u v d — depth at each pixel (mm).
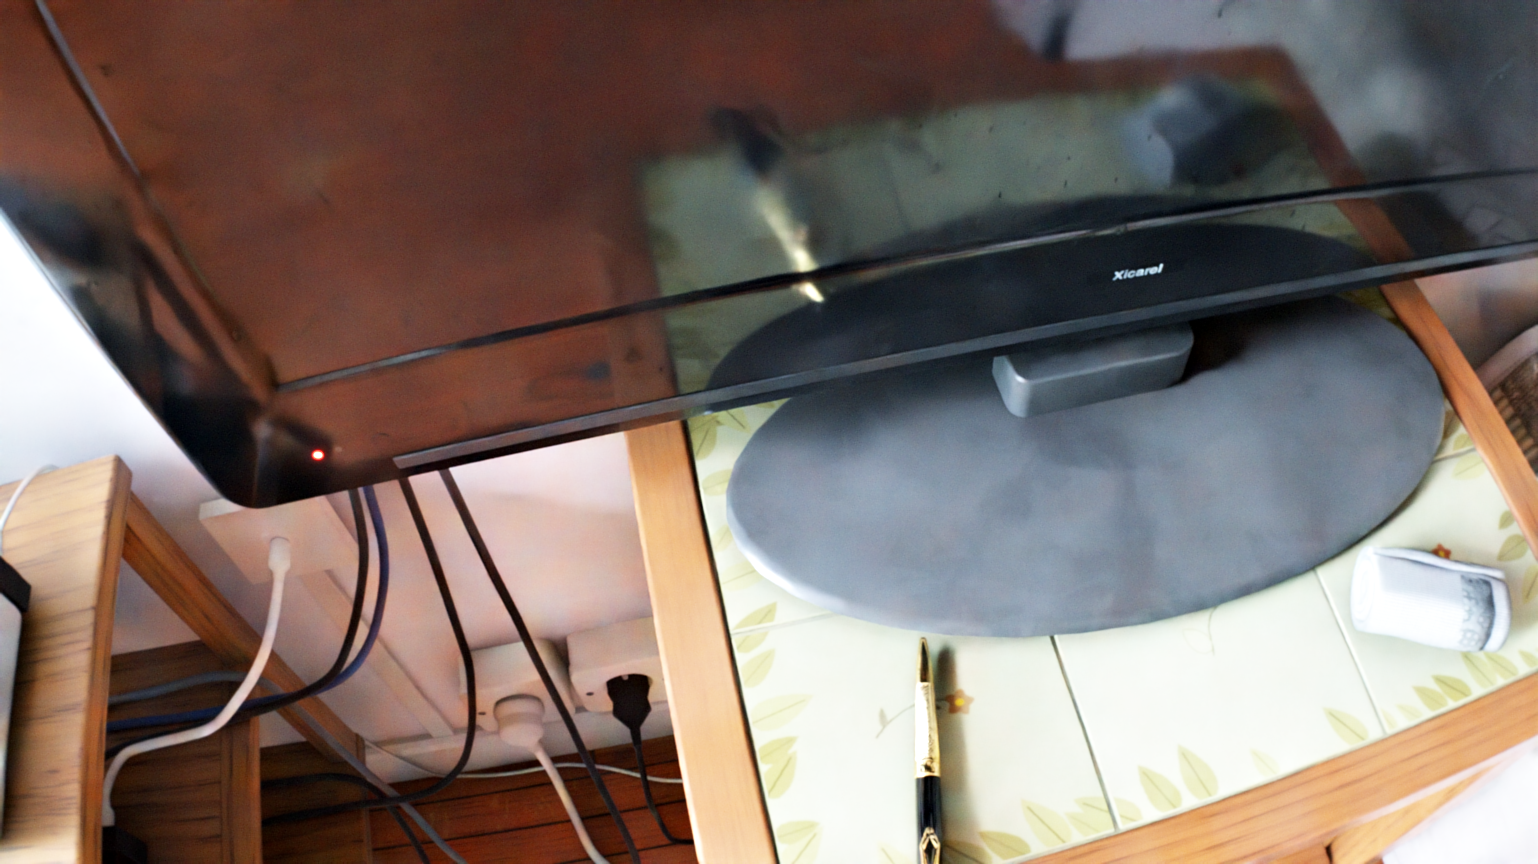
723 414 573
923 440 530
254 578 689
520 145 339
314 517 651
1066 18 337
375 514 636
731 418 571
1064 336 493
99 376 529
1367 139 413
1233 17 345
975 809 446
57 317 488
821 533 509
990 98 363
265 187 325
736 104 345
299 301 374
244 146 309
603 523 741
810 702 480
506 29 300
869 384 556
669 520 538
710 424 570
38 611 491
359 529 629
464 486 678
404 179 339
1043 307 470
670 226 387
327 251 357
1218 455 511
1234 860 419
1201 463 510
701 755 468
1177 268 464
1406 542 500
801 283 425
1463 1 347
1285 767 441
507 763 1006
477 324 409
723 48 324
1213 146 403
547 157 347
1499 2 348
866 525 508
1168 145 399
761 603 509
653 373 453
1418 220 466
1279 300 504
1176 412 527
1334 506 496
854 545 504
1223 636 481
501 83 316
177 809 635
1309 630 478
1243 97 381
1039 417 530
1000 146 385
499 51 306
